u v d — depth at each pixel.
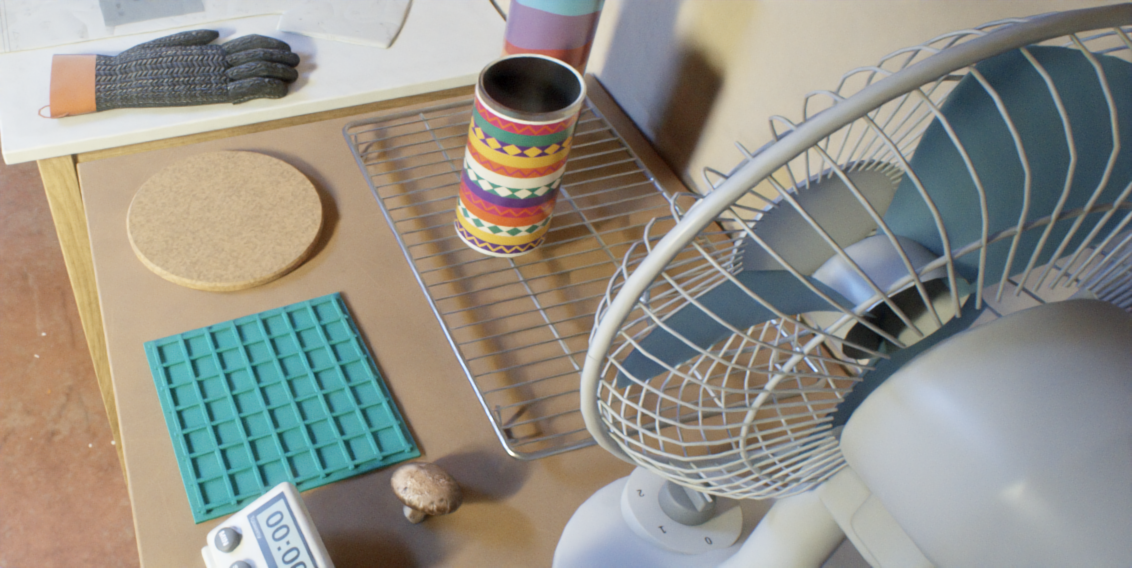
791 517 0.476
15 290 1.960
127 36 1.146
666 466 0.423
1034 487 0.317
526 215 0.738
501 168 0.708
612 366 0.723
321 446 0.674
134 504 0.652
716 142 0.816
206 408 0.701
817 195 0.429
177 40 1.102
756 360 0.724
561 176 0.729
